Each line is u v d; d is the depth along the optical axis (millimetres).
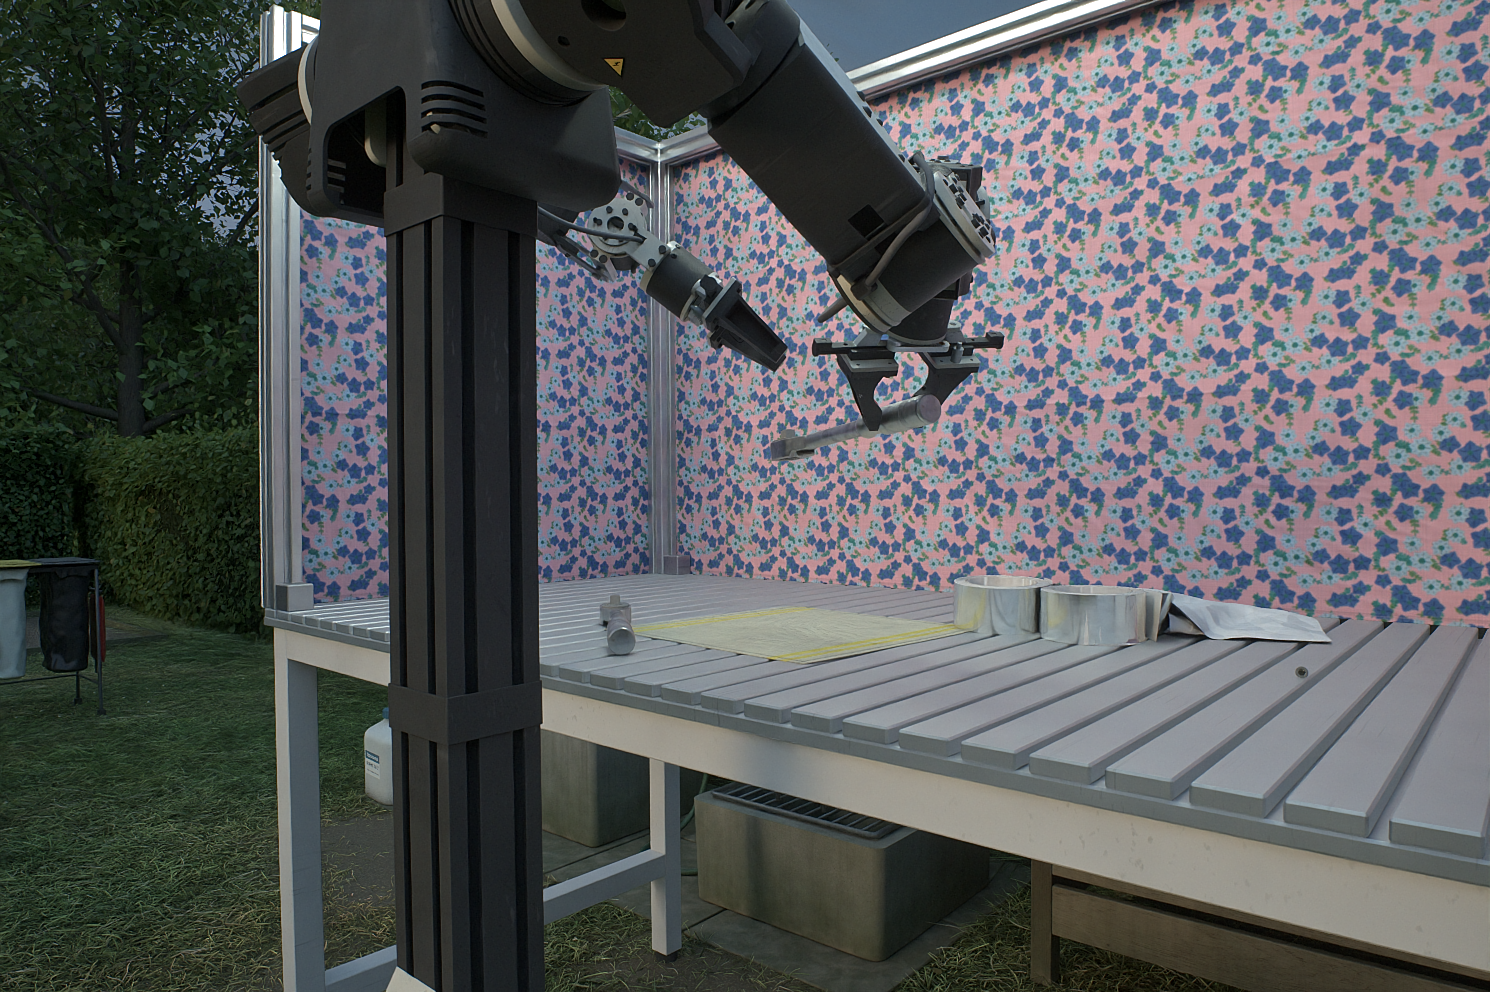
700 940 1908
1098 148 1281
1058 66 1317
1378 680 743
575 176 502
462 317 512
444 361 493
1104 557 1283
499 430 519
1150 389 1239
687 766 751
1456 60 1008
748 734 707
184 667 4993
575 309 1711
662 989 1704
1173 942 1564
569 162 496
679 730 757
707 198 1781
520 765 536
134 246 10910
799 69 444
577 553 1714
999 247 1382
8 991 1679
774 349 868
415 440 512
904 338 783
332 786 2940
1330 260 1096
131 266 11361
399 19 463
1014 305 1367
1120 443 1267
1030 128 1346
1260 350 1149
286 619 1248
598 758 2406
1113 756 549
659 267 876
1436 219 1024
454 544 497
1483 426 999
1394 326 1054
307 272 1348
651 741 779
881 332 564
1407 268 1044
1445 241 1019
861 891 1806
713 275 878
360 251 1407
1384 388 1061
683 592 1482
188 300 11944
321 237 1363
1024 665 826
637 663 855
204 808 2711
